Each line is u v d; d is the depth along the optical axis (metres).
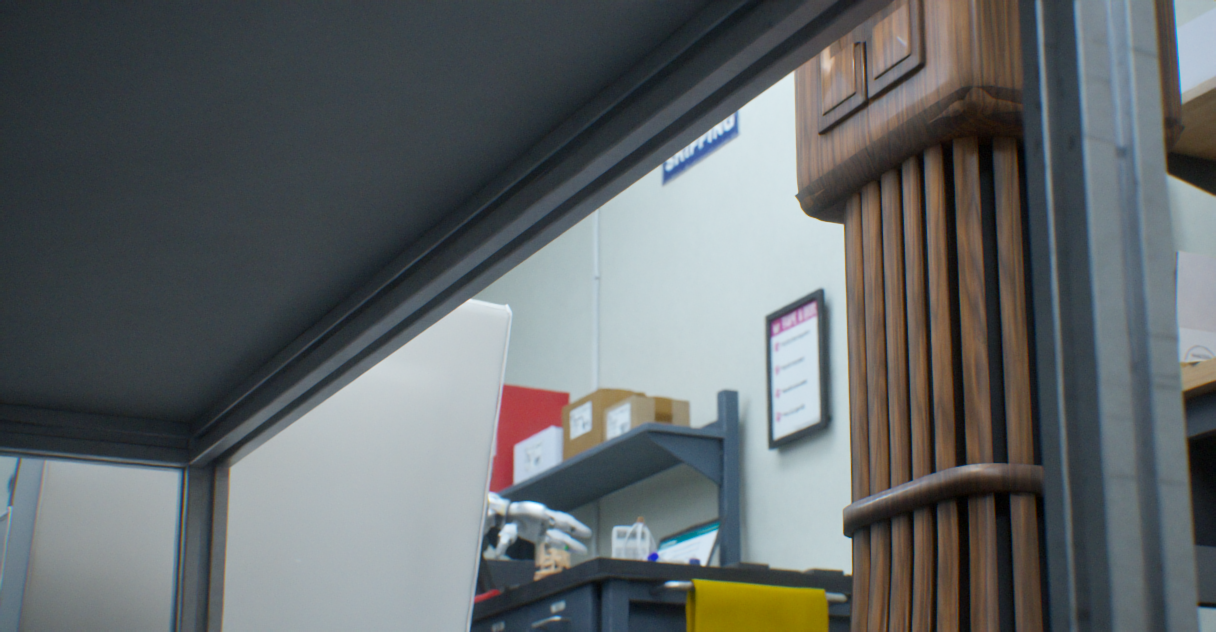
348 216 1.814
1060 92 1.049
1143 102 1.049
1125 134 1.048
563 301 6.262
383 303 1.934
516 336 6.550
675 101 1.443
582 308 6.136
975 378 1.887
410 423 2.901
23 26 1.441
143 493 2.680
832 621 4.372
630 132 1.499
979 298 1.905
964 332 1.902
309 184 1.739
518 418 5.931
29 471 2.650
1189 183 3.610
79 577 2.637
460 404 2.953
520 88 1.549
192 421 2.505
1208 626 3.655
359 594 2.854
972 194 1.932
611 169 1.593
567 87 1.547
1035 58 1.071
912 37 1.979
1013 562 1.837
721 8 1.392
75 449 2.443
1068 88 1.043
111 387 2.354
